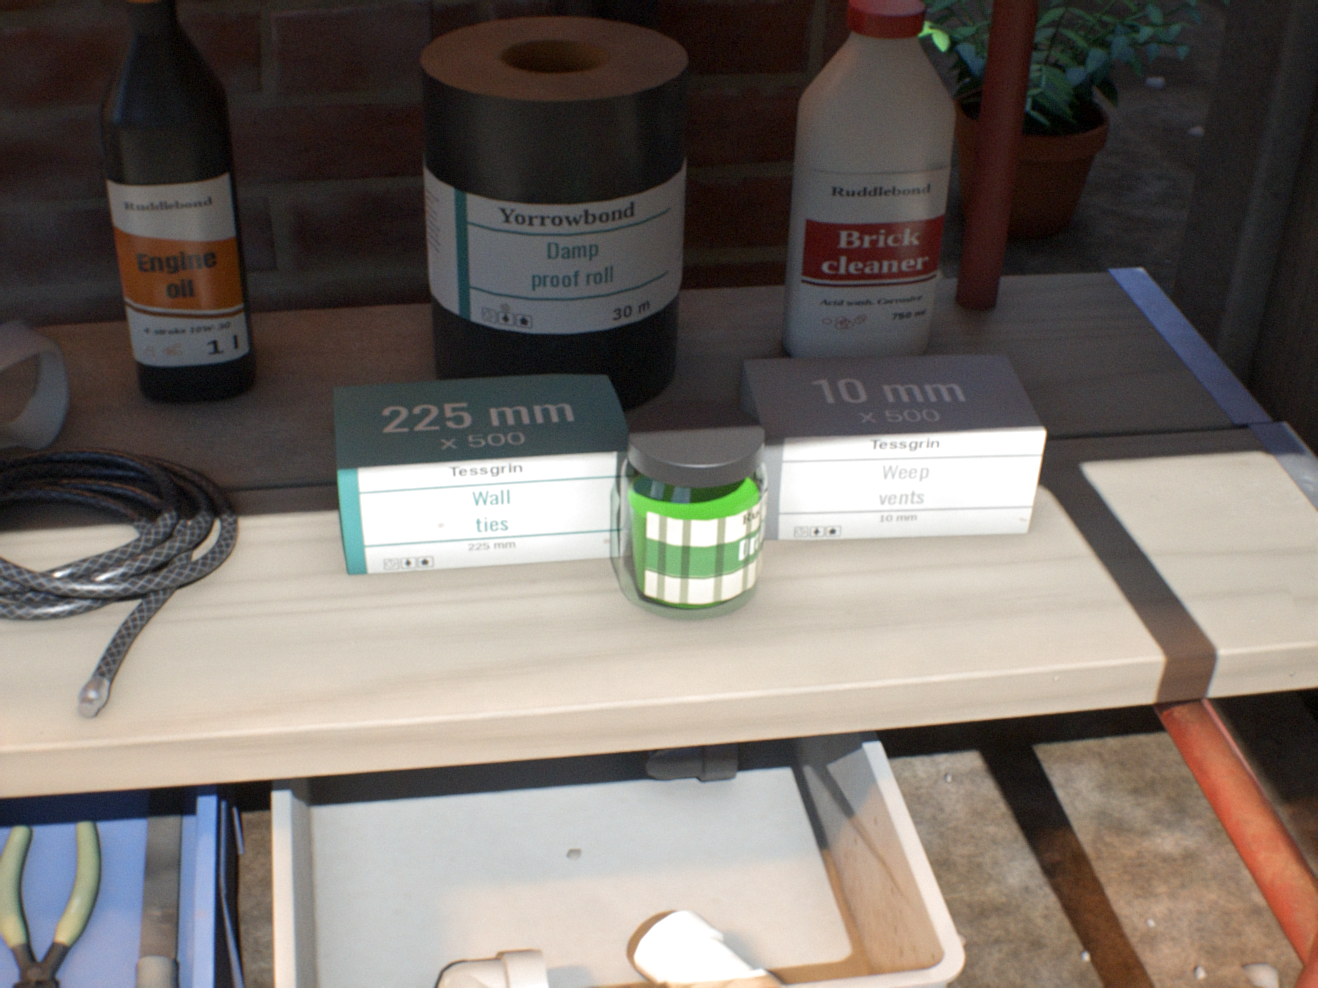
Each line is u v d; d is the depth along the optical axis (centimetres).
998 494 102.2
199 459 108.3
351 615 96.1
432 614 96.4
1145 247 193.0
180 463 107.9
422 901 111.0
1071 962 108.8
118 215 105.4
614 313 109.2
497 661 93.3
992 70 116.6
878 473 100.5
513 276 106.8
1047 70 178.3
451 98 102.0
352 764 90.4
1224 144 134.5
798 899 112.1
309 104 126.2
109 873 111.8
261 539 101.6
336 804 117.9
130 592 94.5
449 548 99.0
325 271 134.5
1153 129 221.8
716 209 136.2
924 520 102.9
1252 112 129.6
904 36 106.3
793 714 93.1
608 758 122.5
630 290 108.9
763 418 100.0
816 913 111.1
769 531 102.5
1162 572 101.4
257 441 110.2
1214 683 96.8
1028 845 117.3
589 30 109.9
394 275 135.1
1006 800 120.8
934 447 99.8
